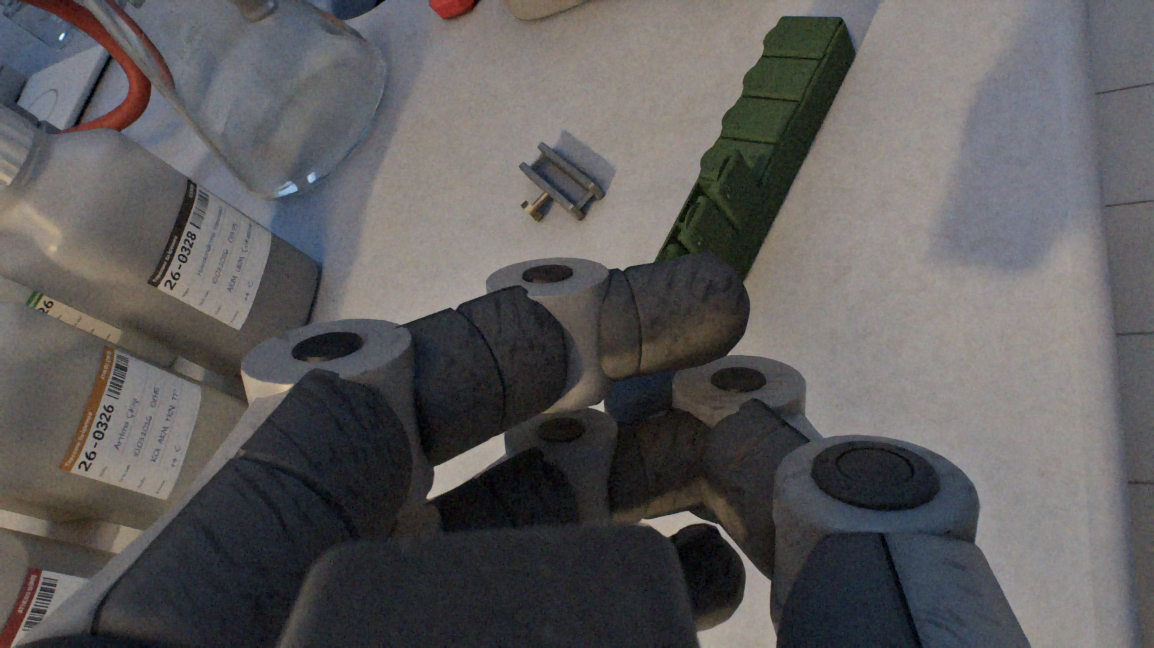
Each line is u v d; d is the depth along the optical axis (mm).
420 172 479
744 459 138
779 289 324
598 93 429
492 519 130
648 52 422
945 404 273
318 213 517
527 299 128
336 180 522
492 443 365
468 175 455
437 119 493
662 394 165
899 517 111
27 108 860
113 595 64
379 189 493
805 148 342
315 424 92
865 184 324
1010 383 265
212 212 423
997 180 297
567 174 410
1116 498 240
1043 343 265
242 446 84
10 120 358
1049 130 295
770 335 317
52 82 854
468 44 511
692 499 151
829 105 347
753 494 133
